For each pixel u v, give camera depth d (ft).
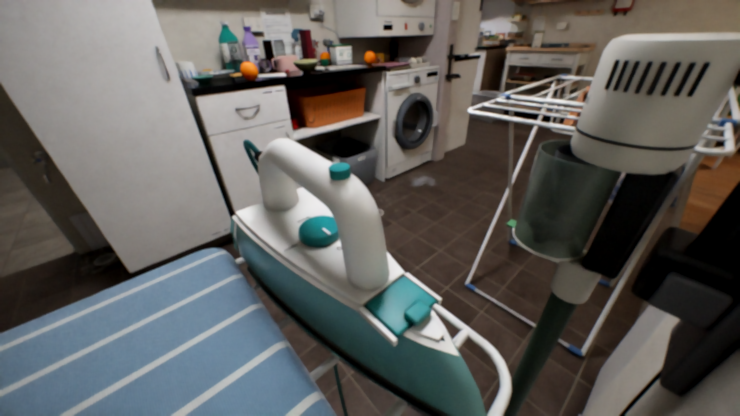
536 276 4.610
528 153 9.239
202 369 0.661
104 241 5.567
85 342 0.730
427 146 8.449
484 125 12.157
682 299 0.852
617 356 2.672
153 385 0.634
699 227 5.601
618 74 0.787
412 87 7.058
